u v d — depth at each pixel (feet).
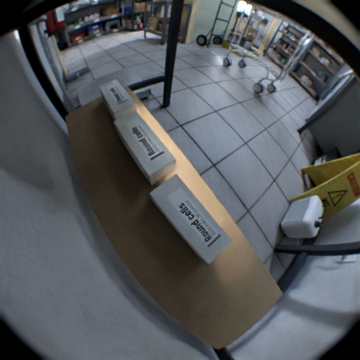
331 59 2.805
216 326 0.745
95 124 1.327
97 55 3.486
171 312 0.787
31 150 0.621
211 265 0.995
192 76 3.250
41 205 0.555
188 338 0.799
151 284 0.874
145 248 0.983
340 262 0.765
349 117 1.456
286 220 1.885
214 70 3.635
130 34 4.870
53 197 0.737
